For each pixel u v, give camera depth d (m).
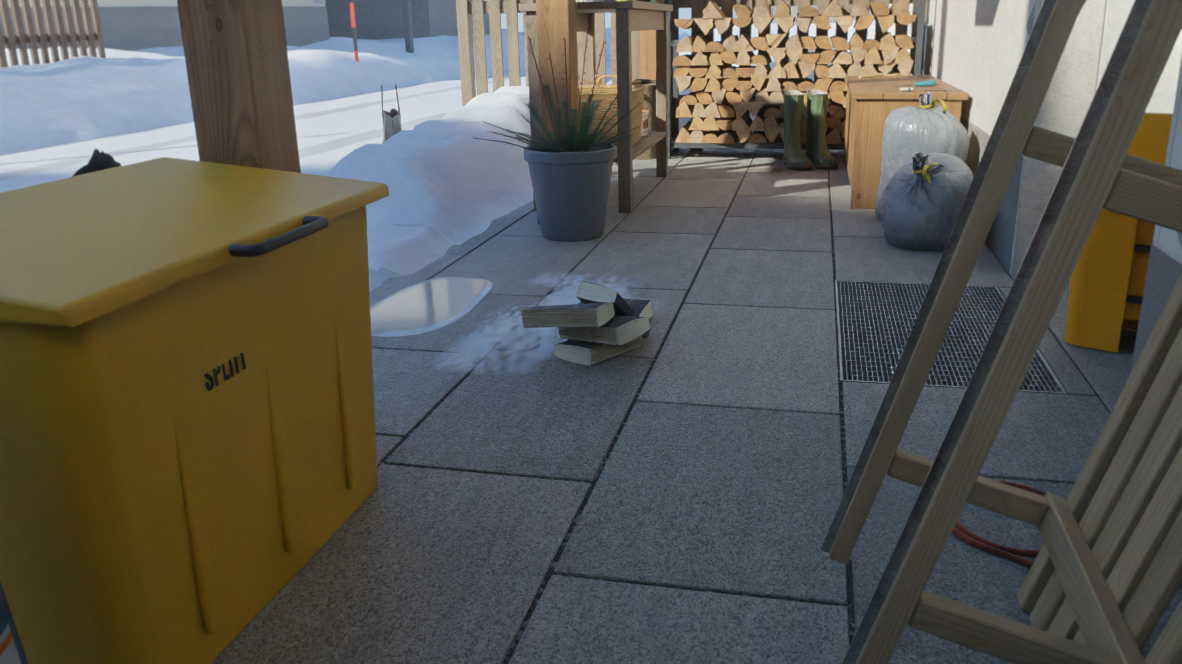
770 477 1.513
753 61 4.868
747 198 3.919
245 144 1.482
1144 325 1.569
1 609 0.857
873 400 1.808
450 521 1.402
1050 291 0.727
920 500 0.820
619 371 1.995
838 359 2.044
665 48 4.316
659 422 1.734
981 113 3.247
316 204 1.232
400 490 1.501
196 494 1.025
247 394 1.115
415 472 1.561
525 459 1.599
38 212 1.090
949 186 2.875
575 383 1.934
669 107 5.026
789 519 1.383
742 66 5.078
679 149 5.671
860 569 1.251
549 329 2.281
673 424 1.724
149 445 0.947
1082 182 0.697
